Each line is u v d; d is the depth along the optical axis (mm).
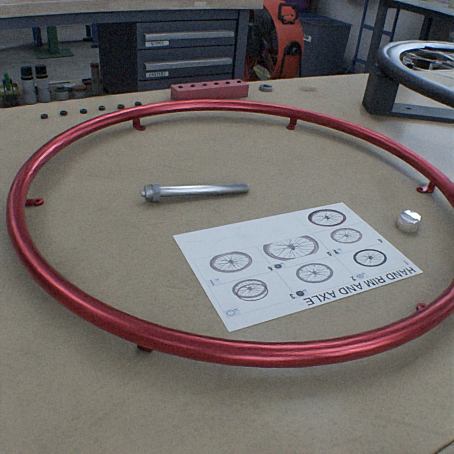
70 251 423
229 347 304
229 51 1954
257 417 293
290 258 439
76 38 4834
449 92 644
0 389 292
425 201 557
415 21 3311
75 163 570
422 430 291
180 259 426
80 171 553
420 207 543
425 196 568
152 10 1689
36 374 306
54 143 550
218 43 1907
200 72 1944
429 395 315
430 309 348
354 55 3614
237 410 297
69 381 304
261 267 424
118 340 339
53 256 414
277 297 392
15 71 3697
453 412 304
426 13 2582
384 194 563
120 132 660
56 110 719
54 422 277
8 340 328
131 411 290
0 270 392
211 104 715
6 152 583
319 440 282
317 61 3600
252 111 727
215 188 519
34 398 290
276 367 308
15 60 3988
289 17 2883
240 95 829
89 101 762
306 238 469
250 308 378
